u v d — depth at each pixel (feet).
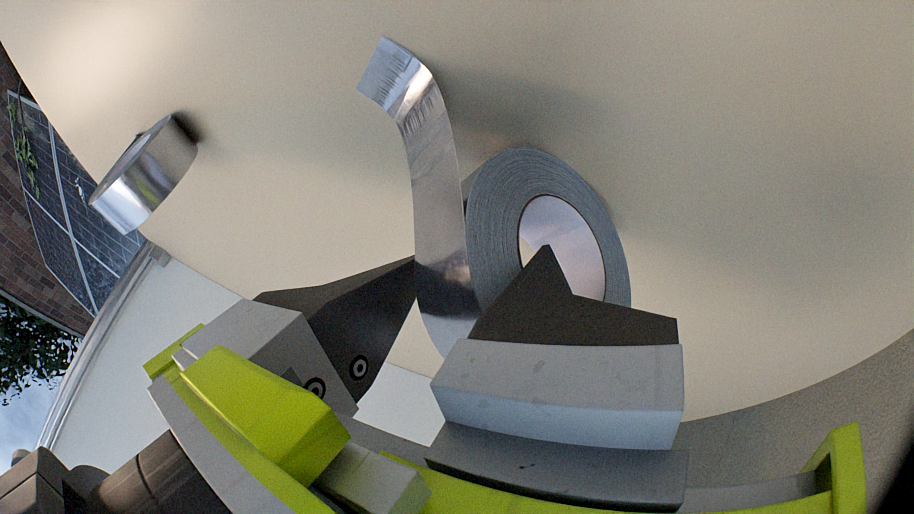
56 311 8.293
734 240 0.385
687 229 0.424
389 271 0.379
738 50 0.217
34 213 6.420
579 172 0.449
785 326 0.438
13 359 8.303
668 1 0.232
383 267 0.403
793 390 0.631
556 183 0.417
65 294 8.677
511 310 0.206
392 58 0.432
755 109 0.243
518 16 0.326
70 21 0.611
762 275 0.393
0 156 5.583
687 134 0.322
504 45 0.359
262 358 0.249
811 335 0.397
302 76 0.516
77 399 1.745
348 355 0.317
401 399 2.038
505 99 0.415
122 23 0.557
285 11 0.429
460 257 0.320
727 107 0.267
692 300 0.540
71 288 6.898
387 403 2.021
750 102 0.243
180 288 2.417
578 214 0.412
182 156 0.698
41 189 5.607
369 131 0.558
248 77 0.561
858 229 0.189
